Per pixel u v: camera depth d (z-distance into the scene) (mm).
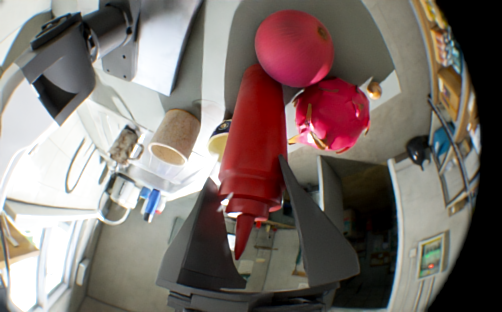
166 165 581
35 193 237
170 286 57
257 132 105
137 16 119
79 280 591
